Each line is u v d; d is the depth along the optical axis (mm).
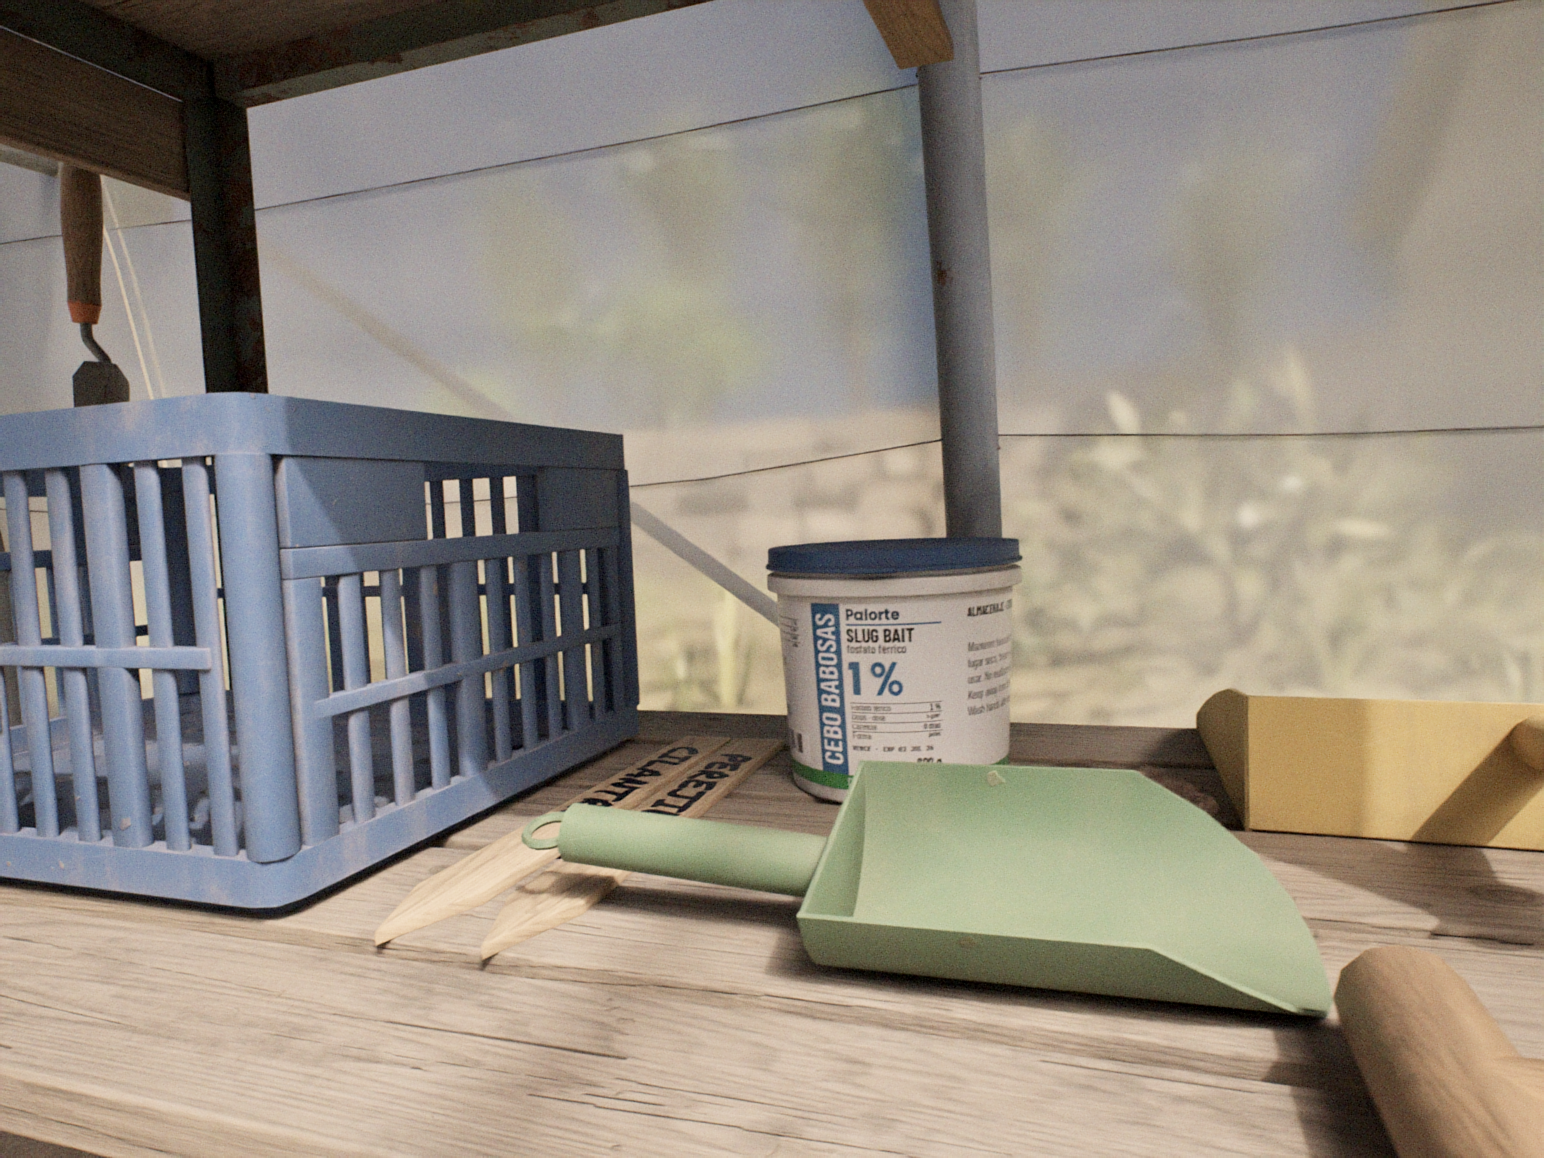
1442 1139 186
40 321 1458
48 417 387
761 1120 243
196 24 785
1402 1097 203
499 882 396
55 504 393
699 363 1151
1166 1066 270
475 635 482
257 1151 249
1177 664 1044
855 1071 262
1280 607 1003
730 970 322
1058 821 350
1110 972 270
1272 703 423
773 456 1150
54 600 678
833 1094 252
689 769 567
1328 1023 275
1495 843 397
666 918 365
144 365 1403
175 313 1364
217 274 886
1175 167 946
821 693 495
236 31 799
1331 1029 272
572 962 333
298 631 380
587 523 585
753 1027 286
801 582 489
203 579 370
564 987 315
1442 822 403
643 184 1112
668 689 1244
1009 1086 252
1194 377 988
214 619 370
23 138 736
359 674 412
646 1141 236
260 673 365
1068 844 348
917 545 513
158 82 817
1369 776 412
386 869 430
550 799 525
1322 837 420
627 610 630
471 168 1167
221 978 332
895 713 479
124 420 374
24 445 393
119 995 323
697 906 375
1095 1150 226
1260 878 326
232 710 757
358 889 407
